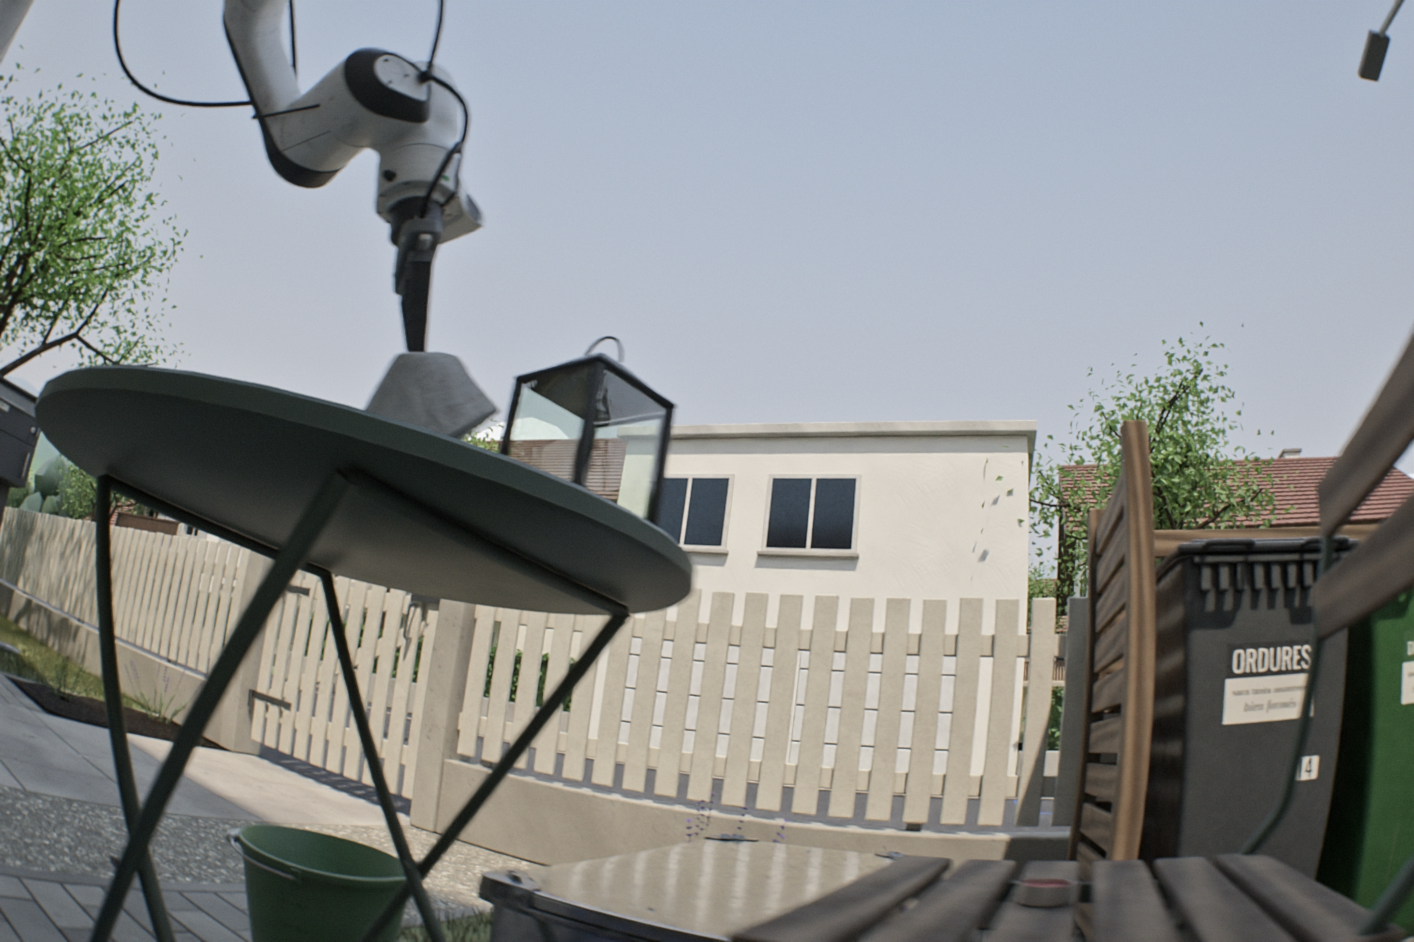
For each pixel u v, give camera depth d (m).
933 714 2.217
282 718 3.068
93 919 0.744
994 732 2.134
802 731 2.328
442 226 0.709
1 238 4.146
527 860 2.407
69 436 0.485
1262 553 1.338
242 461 0.466
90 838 1.091
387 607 3.071
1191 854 1.207
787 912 0.413
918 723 2.222
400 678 2.901
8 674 2.343
